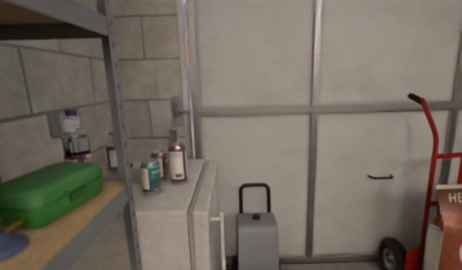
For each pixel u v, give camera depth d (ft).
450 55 5.163
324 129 5.452
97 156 4.508
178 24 4.911
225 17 4.973
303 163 5.605
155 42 4.975
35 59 3.148
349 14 4.985
